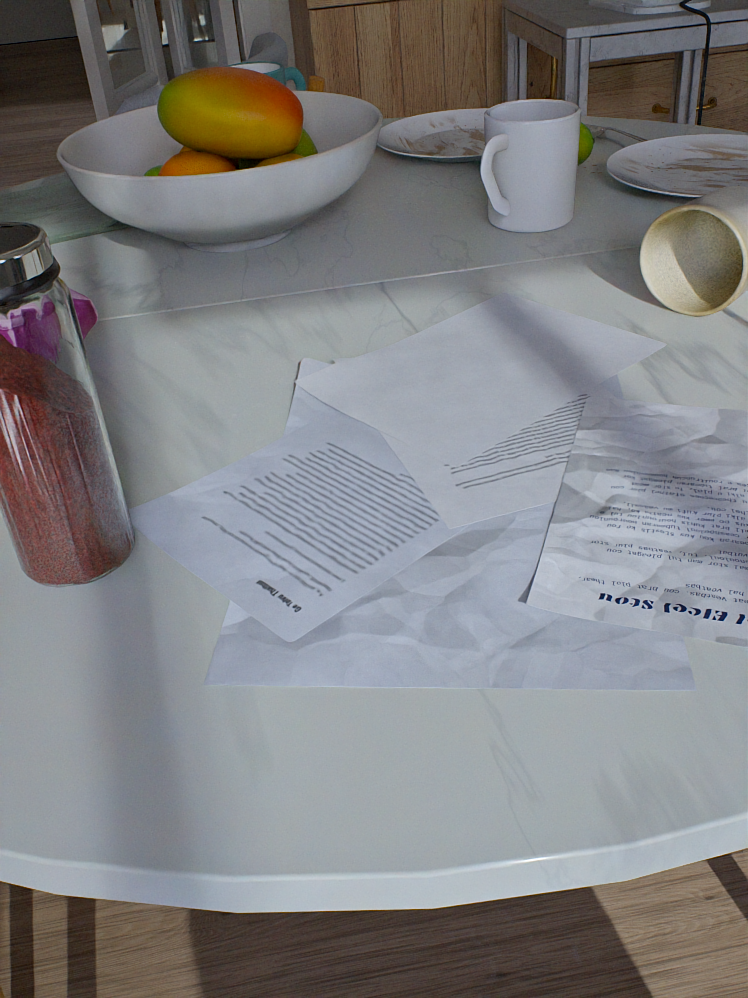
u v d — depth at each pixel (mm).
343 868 348
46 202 1037
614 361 651
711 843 358
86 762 398
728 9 1573
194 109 803
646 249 702
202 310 777
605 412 595
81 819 374
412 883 347
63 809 379
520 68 1900
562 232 862
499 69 2029
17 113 5000
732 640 427
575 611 446
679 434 568
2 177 3997
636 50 1579
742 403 595
